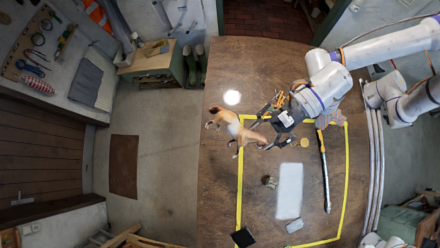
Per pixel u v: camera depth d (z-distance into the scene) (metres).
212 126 0.750
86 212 1.006
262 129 0.745
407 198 1.253
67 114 0.890
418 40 0.156
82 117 1.100
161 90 1.633
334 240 0.608
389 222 0.862
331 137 0.731
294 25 1.832
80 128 1.270
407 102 0.377
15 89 0.336
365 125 0.741
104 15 0.698
